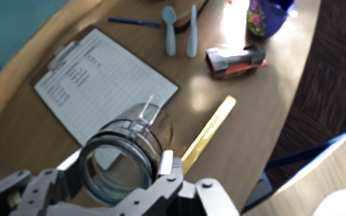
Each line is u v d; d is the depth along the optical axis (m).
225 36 0.468
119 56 0.442
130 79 0.420
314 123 1.316
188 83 0.420
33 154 0.363
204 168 0.358
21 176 0.093
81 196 0.336
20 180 0.089
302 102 1.378
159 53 0.449
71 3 0.436
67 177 0.110
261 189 0.933
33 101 0.408
